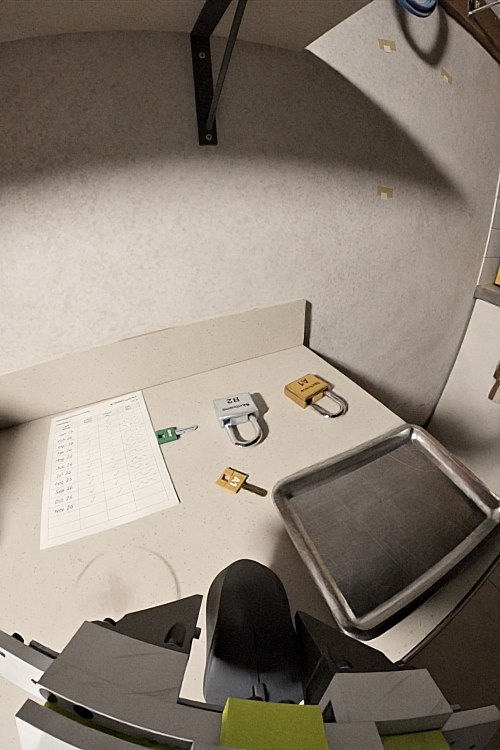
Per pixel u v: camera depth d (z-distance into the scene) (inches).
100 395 15.05
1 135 7.44
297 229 15.50
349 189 15.33
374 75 11.50
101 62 7.46
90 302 12.96
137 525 8.75
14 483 10.08
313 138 12.79
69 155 9.18
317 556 7.30
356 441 11.47
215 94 8.65
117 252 12.33
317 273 17.68
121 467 11.04
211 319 15.64
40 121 7.87
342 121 12.71
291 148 12.73
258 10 6.52
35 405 13.56
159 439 12.25
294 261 16.55
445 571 5.76
